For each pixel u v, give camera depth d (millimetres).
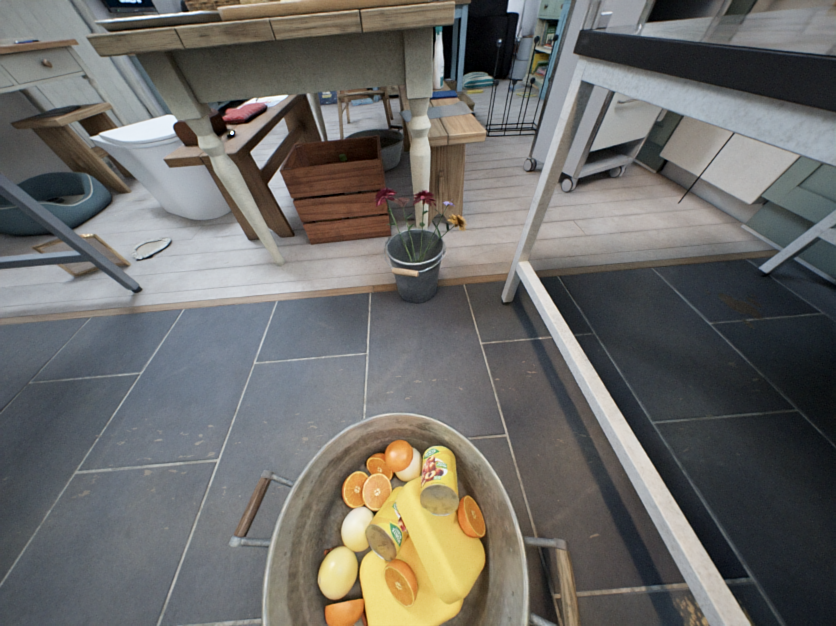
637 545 535
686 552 373
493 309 963
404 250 996
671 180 1507
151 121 1369
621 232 1218
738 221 1218
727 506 566
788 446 631
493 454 658
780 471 600
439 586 429
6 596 542
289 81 717
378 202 887
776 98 232
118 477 675
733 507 565
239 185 912
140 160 1256
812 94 212
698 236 1165
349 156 1277
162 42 589
